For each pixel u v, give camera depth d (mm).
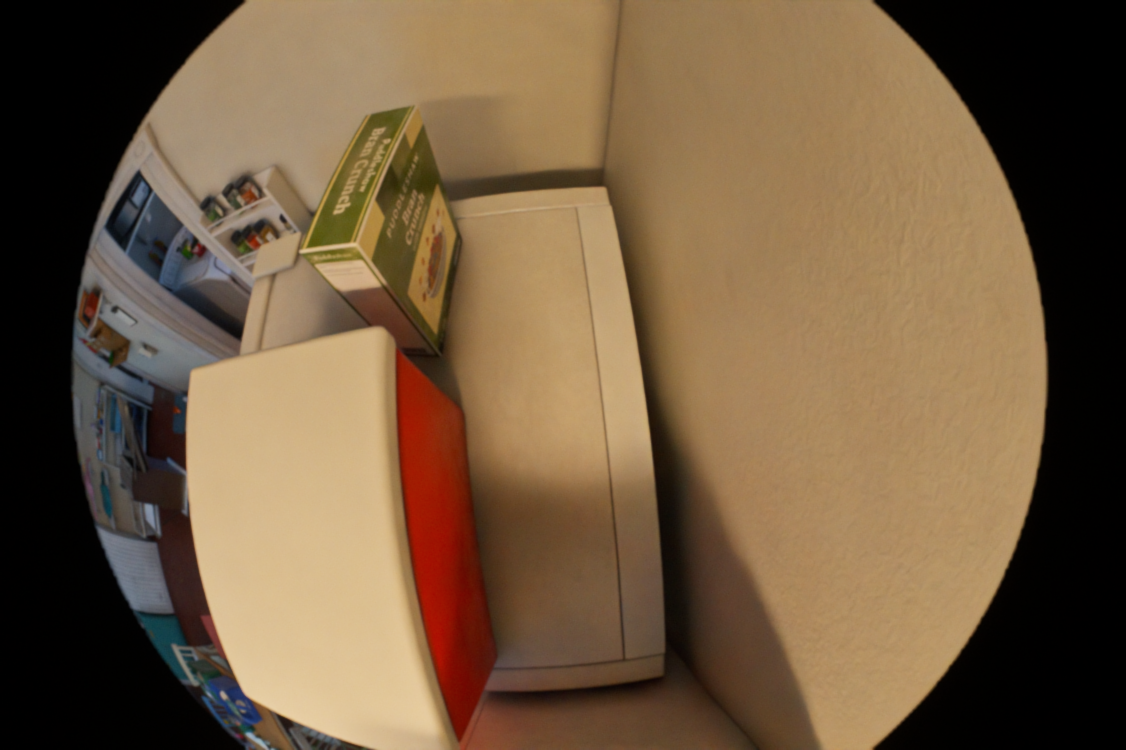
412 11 414
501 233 610
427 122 710
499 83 639
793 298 245
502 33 512
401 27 445
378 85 572
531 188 983
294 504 238
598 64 606
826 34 106
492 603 463
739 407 356
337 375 265
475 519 495
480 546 485
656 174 516
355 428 254
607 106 723
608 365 551
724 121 283
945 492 101
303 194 817
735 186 299
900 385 143
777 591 263
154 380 1728
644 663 434
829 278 199
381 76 552
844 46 99
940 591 83
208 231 703
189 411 255
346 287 356
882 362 157
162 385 1865
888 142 109
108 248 533
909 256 123
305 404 259
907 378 137
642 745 274
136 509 1736
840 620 167
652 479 509
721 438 404
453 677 258
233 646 191
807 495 236
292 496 239
